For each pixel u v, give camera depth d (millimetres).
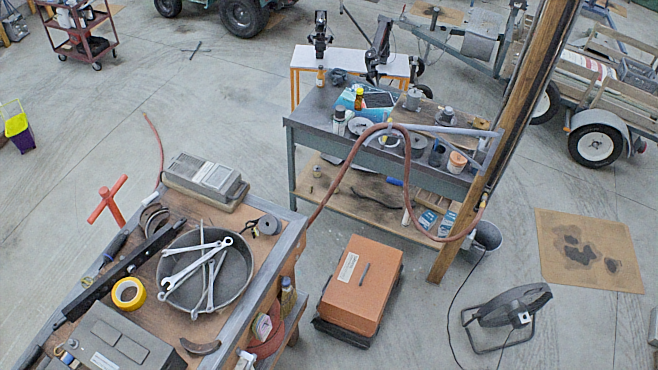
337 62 2838
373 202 2825
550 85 3163
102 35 4630
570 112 4031
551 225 3054
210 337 1194
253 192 3136
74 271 2600
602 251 2907
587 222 3087
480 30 3636
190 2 5187
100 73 4094
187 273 1318
